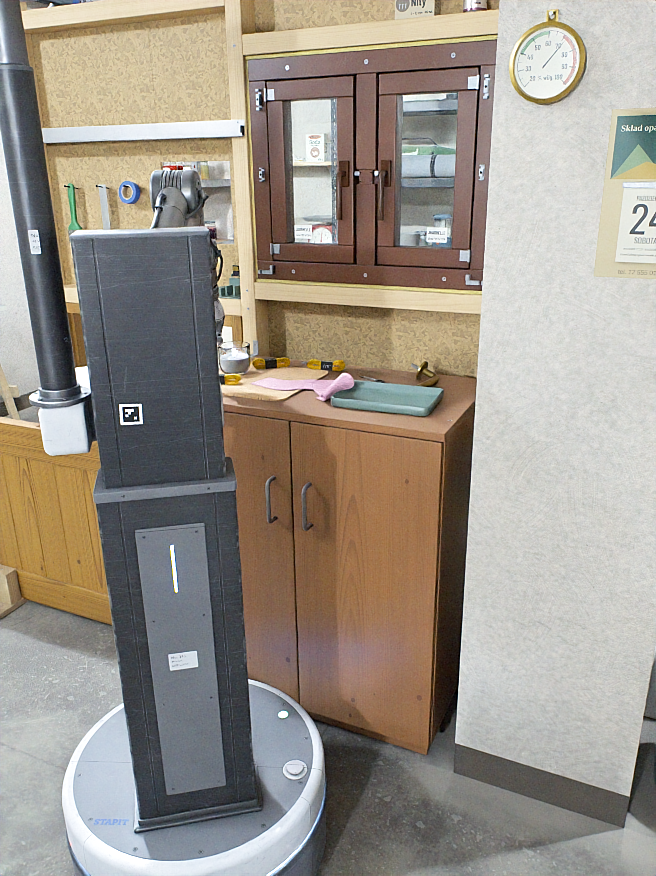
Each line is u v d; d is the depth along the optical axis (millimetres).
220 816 1324
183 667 1210
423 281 1785
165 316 1025
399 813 1625
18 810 1646
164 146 2039
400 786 1696
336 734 1854
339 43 1681
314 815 1394
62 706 1964
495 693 1608
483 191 1657
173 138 1932
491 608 1542
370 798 1665
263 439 1614
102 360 1028
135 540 1117
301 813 1343
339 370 1858
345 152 1760
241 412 1613
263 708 1594
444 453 1462
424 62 1621
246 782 1324
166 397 1065
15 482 2256
